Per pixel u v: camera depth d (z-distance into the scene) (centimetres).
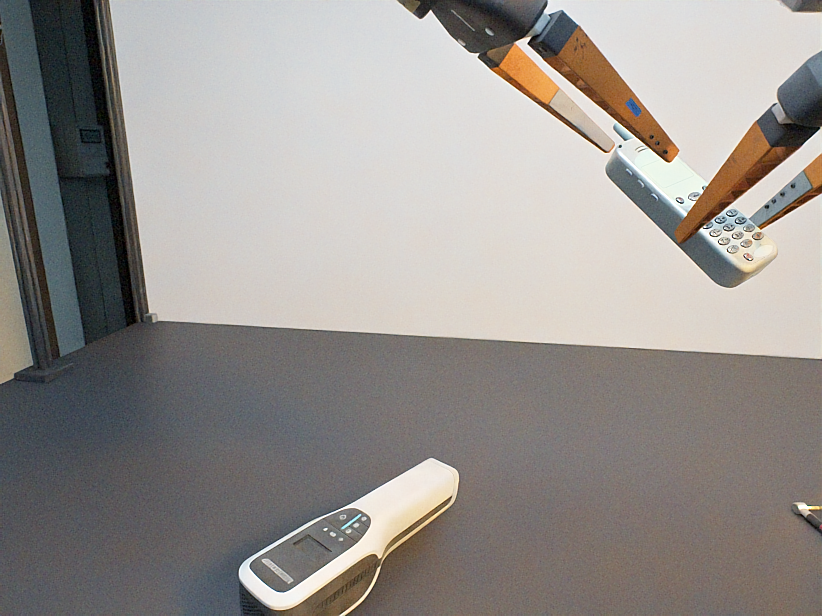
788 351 101.0
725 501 58.8
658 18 90.6
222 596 45.8
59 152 225.1
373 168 104.5
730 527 54.7
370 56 99.3
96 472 63.4
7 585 46.8
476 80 97.5
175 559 49.9
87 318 248.1
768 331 100.7
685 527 54.7
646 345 105.0
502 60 37.1
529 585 47.2
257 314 116.5
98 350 102.4
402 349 104.0
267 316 116.3
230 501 58.3
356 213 107.4
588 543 52.3
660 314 103.0
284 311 115.3
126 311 273.8
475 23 30.8
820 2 26.2
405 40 97.7
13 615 43.8
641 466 65.4
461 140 100.6
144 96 108.1
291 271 112.7
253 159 107.9
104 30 103.9
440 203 104.2
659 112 94.2
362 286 111.1
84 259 244.8
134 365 95.3
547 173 99.7
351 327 113.8
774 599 45.9
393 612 44.3
